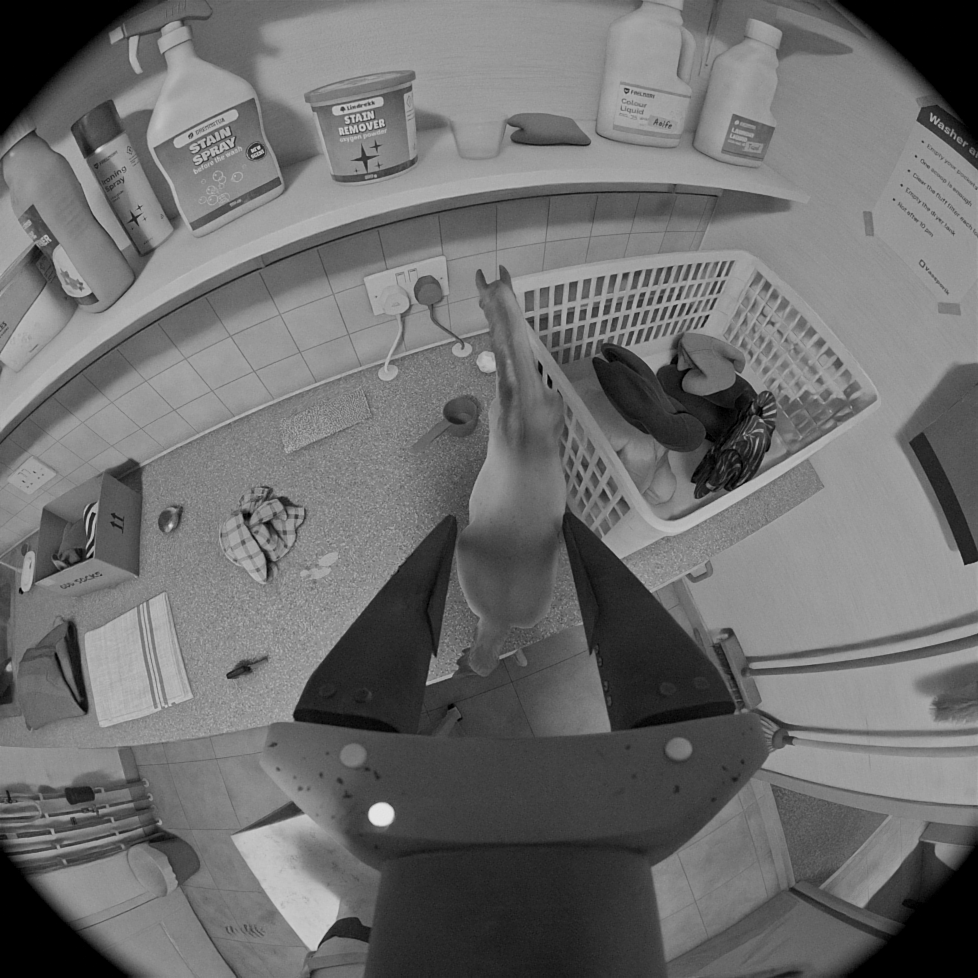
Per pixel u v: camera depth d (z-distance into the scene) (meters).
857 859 0.772
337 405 0.738
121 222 0.249
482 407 0.729
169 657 0.524
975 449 0.263
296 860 0.402
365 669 0.096
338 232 0.501
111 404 0.526
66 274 0.197
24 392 0.227
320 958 0.204
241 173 0.261
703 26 0.250
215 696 0.510
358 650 0.103
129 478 0.682
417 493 0.659
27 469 0.475
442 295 0.676
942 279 0.255
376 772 0.063
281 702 0.515
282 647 0.552
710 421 0.647
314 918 0.350
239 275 0.484
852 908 0.429
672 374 0.688
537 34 0.284
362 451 0.693
